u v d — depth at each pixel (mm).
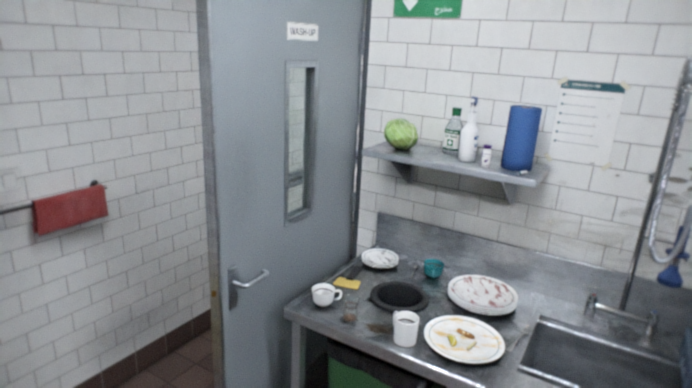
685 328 1718
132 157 2349
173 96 2480
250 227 1687
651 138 1640
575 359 1785
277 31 1602
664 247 1700
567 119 1764
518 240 1977
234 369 1774
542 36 1740
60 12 1928
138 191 2419
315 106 1893
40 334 2136
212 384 2613
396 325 1573
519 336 1649
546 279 1943
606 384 1745
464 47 1898
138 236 2476
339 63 1993
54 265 2125
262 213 1732
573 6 1665
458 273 2112
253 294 1784
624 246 1769
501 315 1798
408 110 2094
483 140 1951
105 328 2420
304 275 2091
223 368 1712
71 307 2237
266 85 1608
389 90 2119
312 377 2361
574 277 1881
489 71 1870
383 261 2145
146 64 2308
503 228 1998
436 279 2048
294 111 3388
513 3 1765
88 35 2042
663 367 1631
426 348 1580
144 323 2629
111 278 2390
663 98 1594
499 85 1863
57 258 2131
